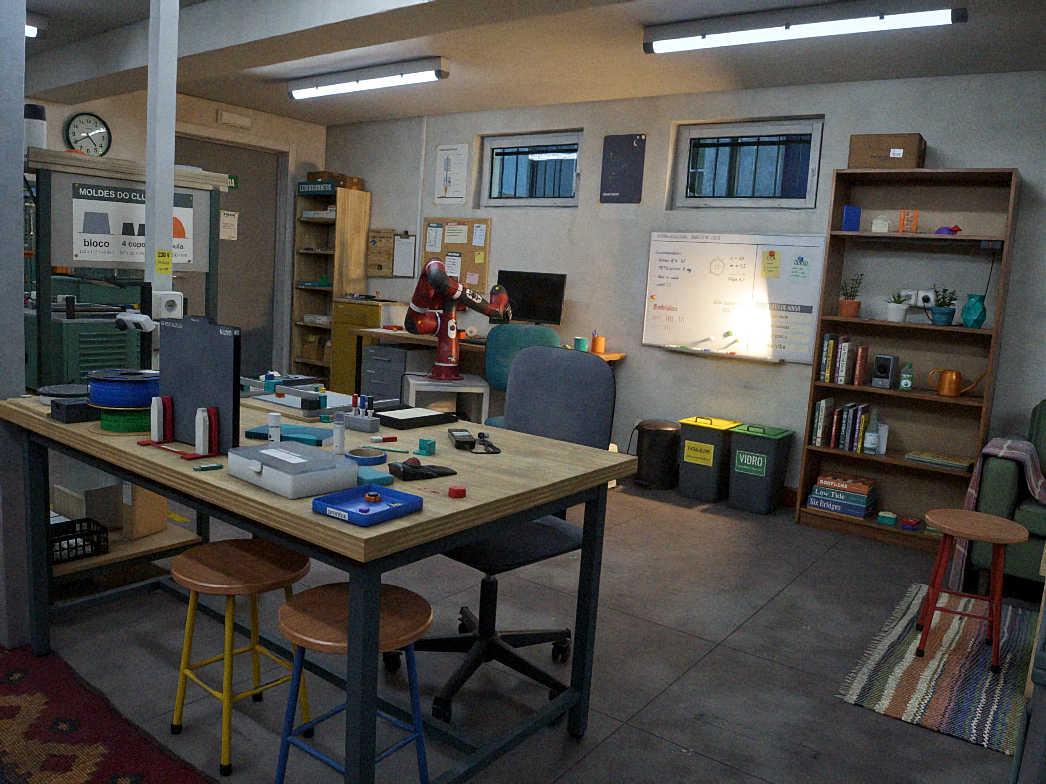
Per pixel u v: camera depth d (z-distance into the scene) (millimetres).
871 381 4089
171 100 2314
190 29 3504
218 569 1815
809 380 4310
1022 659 2608
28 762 1742
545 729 2070
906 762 1993
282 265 6328
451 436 1985
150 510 2843
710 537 3782
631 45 3738
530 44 3835
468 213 5642
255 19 3219
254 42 3264
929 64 3634
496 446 1979
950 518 2629
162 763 1791
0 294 2104
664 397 4838
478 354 5681
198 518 2877
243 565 1851
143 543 2758
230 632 1777
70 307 2386
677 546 3622
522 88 4764
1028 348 3675
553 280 5042
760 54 3721
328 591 1740
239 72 4740
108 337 2493
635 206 4859
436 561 3240
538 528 2202
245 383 2302
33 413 1990
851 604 3044
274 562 1885
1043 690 885
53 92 4474
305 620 1588
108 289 2492
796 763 1973
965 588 3277
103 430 1844
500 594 2947
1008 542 2447
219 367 1680
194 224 2655
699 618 2839
